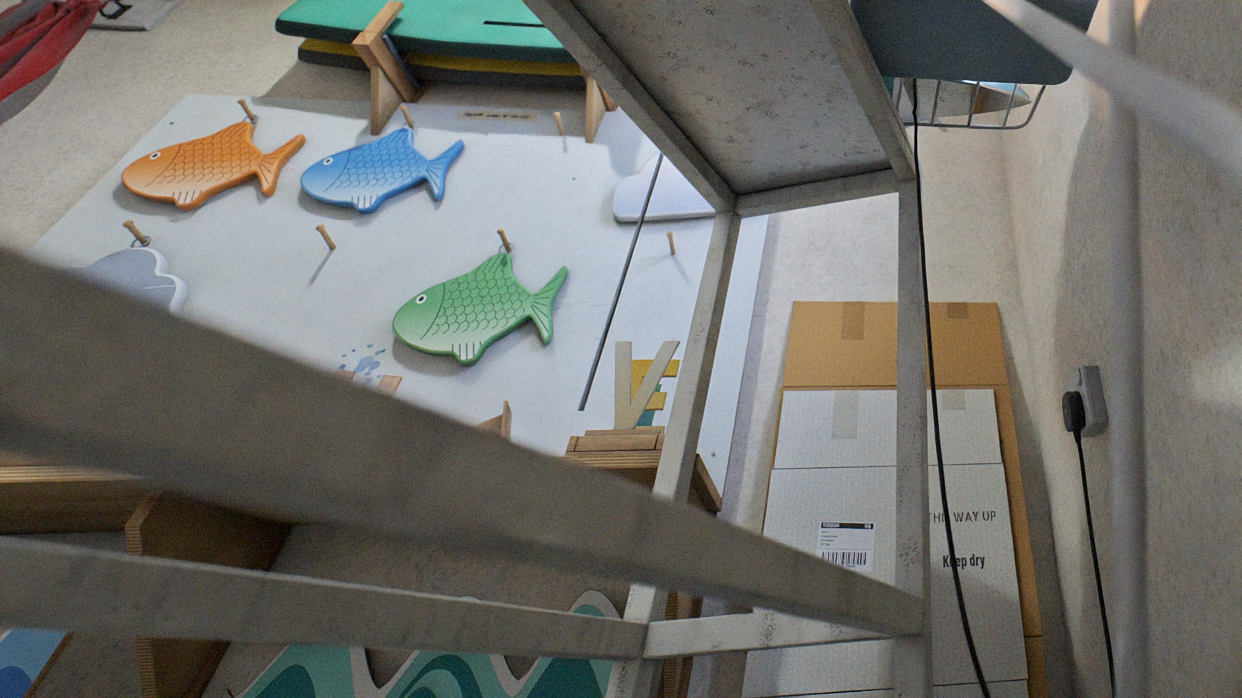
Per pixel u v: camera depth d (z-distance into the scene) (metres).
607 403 1.272
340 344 1.283
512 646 0.622
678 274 1.467
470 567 1.103
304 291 1.341
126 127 1.571
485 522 0.254
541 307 1.357
